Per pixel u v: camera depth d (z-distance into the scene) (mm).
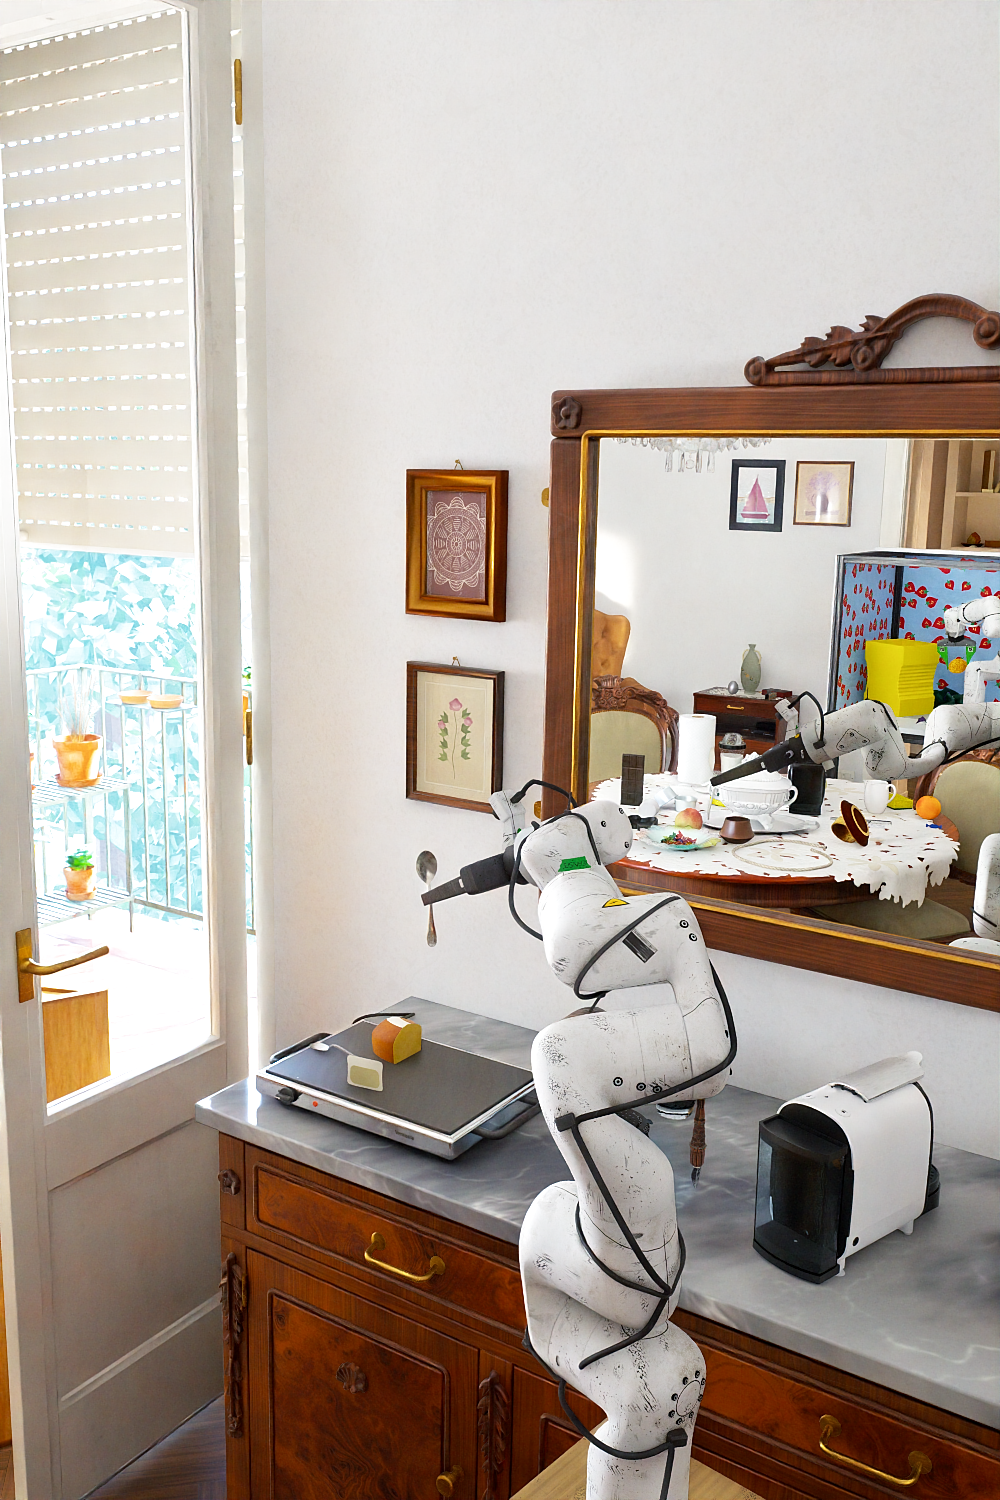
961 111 1703
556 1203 1249
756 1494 1463
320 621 2414
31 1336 2276
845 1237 1579
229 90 2321
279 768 2524
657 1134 1925
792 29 1803
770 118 1837
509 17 2030
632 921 1244
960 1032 1882
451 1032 2263
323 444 2350
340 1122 1942
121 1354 2491
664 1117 1977
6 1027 2156
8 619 2082
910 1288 1569
